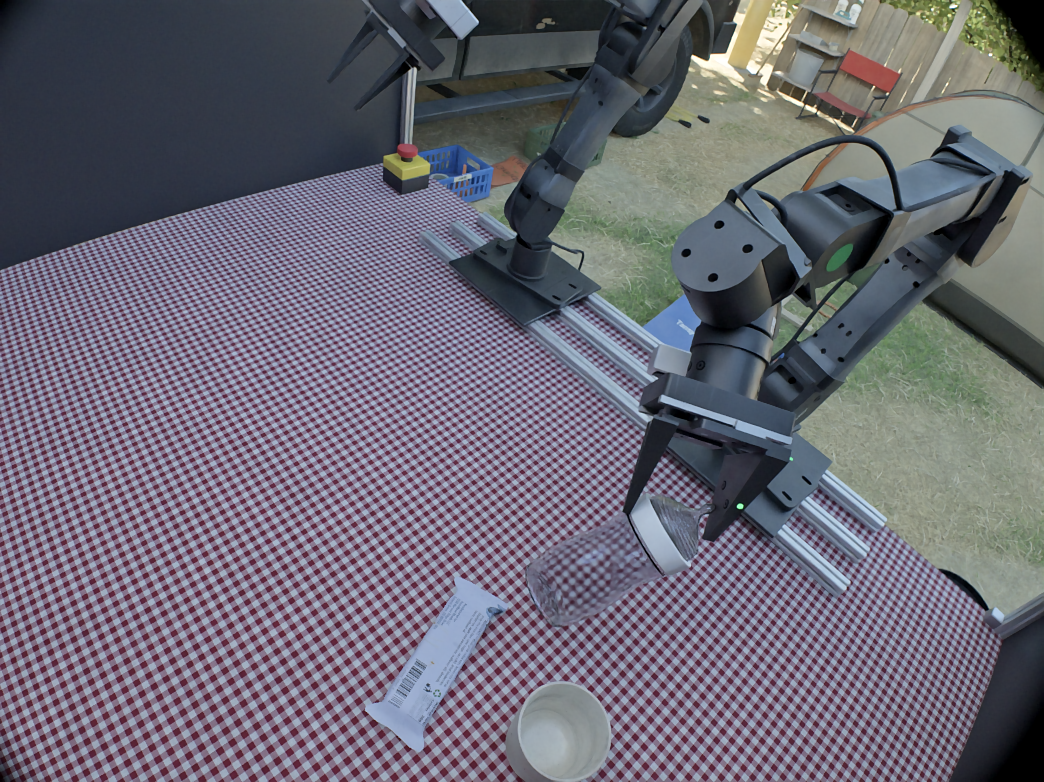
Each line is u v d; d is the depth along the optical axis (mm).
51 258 805
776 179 3771
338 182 1079
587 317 909
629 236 2843
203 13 747
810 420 2112
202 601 512
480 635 524
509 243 957
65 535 527
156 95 779
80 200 797
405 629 529
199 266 843
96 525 541
